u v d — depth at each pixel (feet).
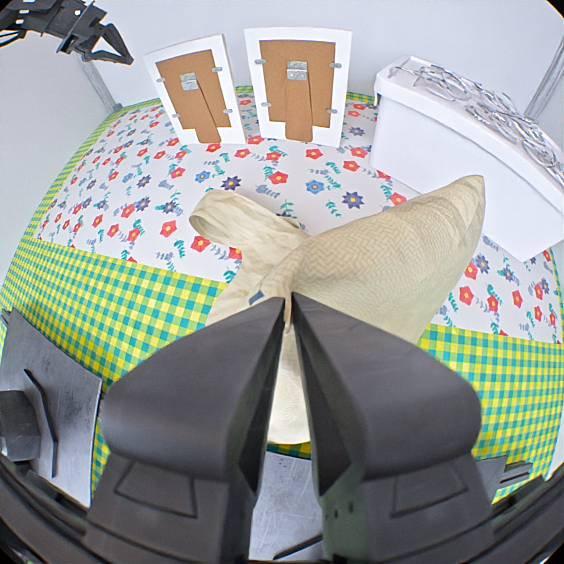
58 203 1.417
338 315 0.206
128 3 0.731
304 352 0.243
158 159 1.389
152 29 1.074
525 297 0.846
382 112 0.851
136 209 1.228
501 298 0.867
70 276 1.112
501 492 0.477
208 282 1.019
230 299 0.976
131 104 1.955
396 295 0.444
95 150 1.639
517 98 0.852
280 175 1.213
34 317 1.033
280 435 0.652
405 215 0.360
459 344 0.825
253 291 0.338
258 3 0.915
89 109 1.650
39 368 0.785
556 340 0.715
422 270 0.394
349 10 0.864
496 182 0.708
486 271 0.927
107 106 1.855
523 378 0.700
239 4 0.926
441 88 0.709
